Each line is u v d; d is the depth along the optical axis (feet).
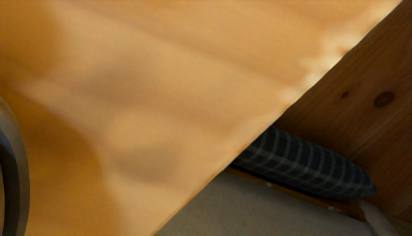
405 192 4.534
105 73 0.596
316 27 0.619
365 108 4.035
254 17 0.599
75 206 0.673
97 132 0.629
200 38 0.598
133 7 0.566
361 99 3.989
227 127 0.661
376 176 4.384
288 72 0.641
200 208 3.299
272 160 3.727
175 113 0.637
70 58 0.580
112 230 0.702
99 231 0.699
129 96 0.615
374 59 3.844
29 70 0.577
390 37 3.783
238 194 3.653
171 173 0.677
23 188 0.572
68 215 0.677
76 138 0.627
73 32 0.567
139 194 0.683
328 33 0.626
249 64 0.625
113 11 0.564
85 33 0.570
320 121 4.011
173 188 0.689
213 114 0.648
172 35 0.590
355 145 4.186
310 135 4.055
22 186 0.570
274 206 3.777
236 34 0.604
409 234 4.749
